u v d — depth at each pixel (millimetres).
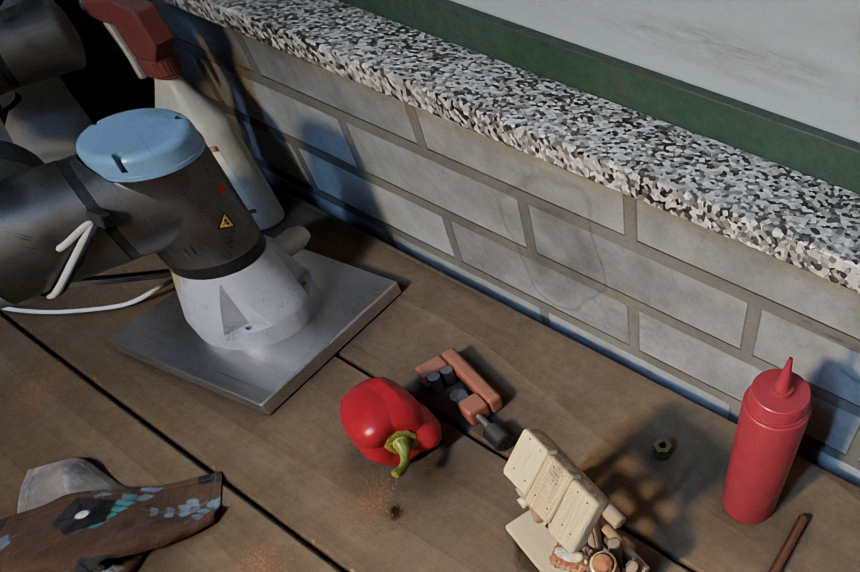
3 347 647
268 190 761
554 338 697
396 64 541
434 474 584
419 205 718
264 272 612
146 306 693
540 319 752
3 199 465
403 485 576
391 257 764
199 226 546
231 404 619
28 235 473
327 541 538
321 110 689
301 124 733
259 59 684
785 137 462
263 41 596
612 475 595
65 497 528
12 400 608
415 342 682
